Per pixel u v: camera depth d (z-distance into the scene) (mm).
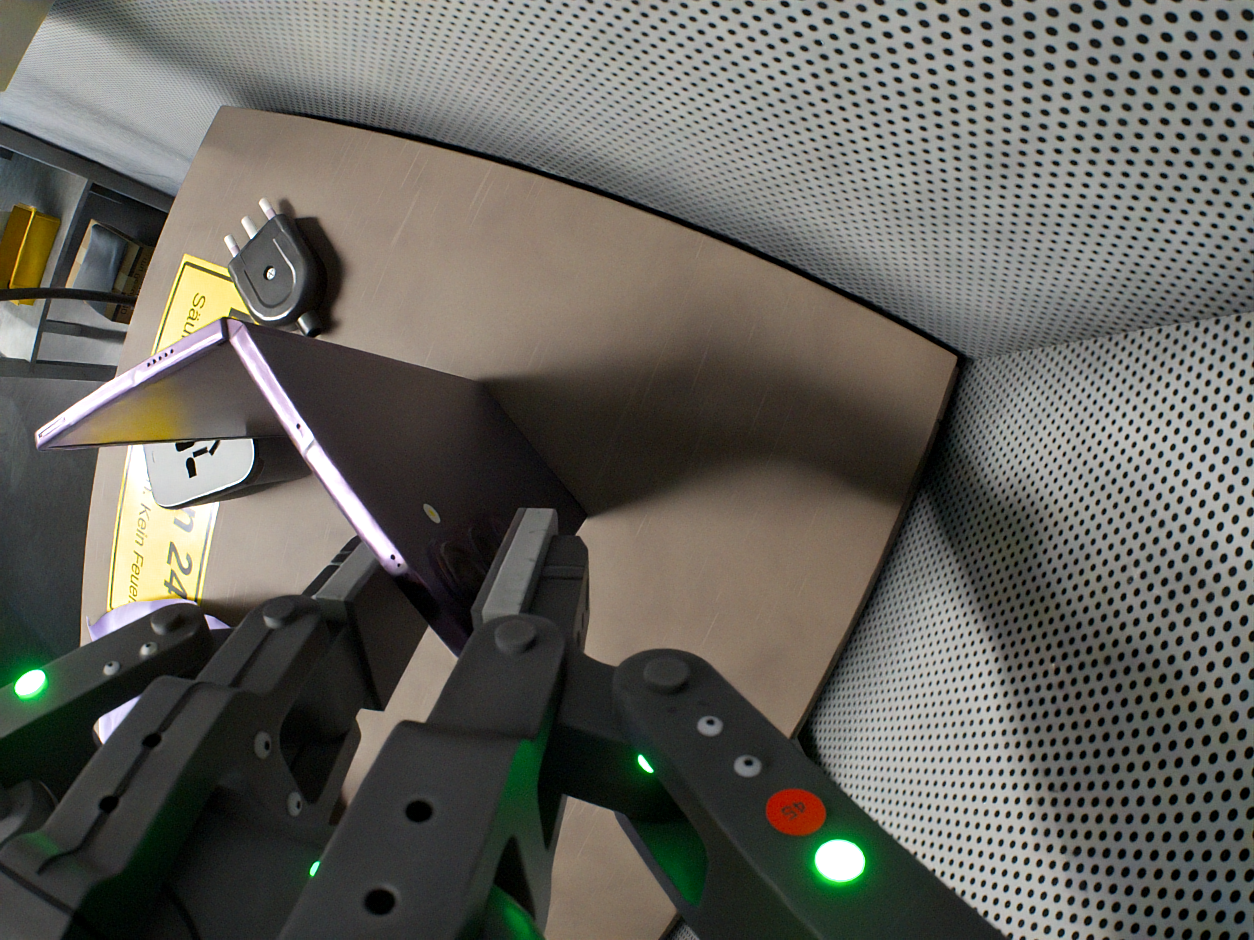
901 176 144
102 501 253
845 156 148
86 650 56
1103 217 106
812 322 236
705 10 108
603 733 62
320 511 248
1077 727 118
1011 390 217
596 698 67
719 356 238
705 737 55
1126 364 146
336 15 145
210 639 68
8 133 419
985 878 120
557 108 186
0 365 591
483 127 224
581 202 234
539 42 144
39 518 1123
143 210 1043
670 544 245
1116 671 113
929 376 236
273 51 180
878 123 125
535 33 139
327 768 69
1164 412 123
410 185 235
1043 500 174
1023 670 151
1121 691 108
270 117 233
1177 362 121
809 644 247
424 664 253
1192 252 92
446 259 237
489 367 241
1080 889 88
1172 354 124
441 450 136
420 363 241
